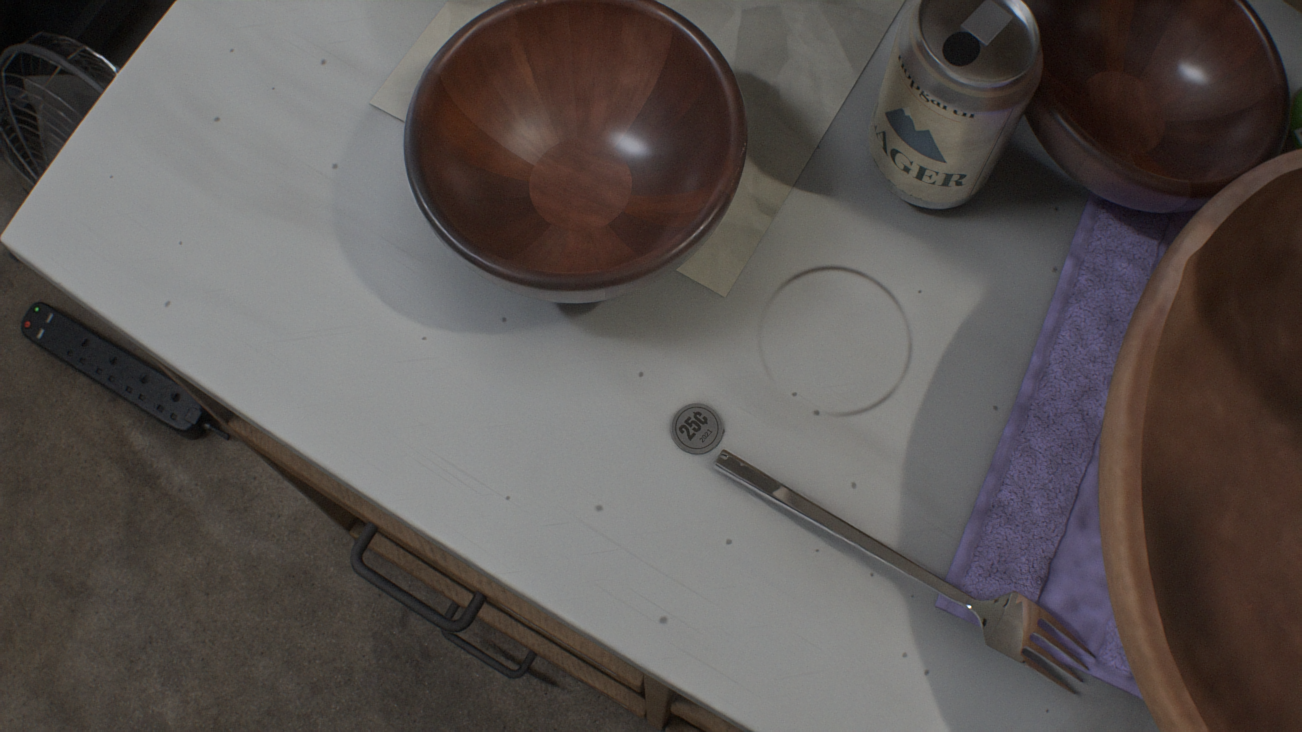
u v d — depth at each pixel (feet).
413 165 1.774
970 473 1.898
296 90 2.092
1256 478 1.814
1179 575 1.709
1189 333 1.762
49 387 5.001
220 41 2.125
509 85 1.956
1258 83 1.900
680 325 1.966
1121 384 1.555
